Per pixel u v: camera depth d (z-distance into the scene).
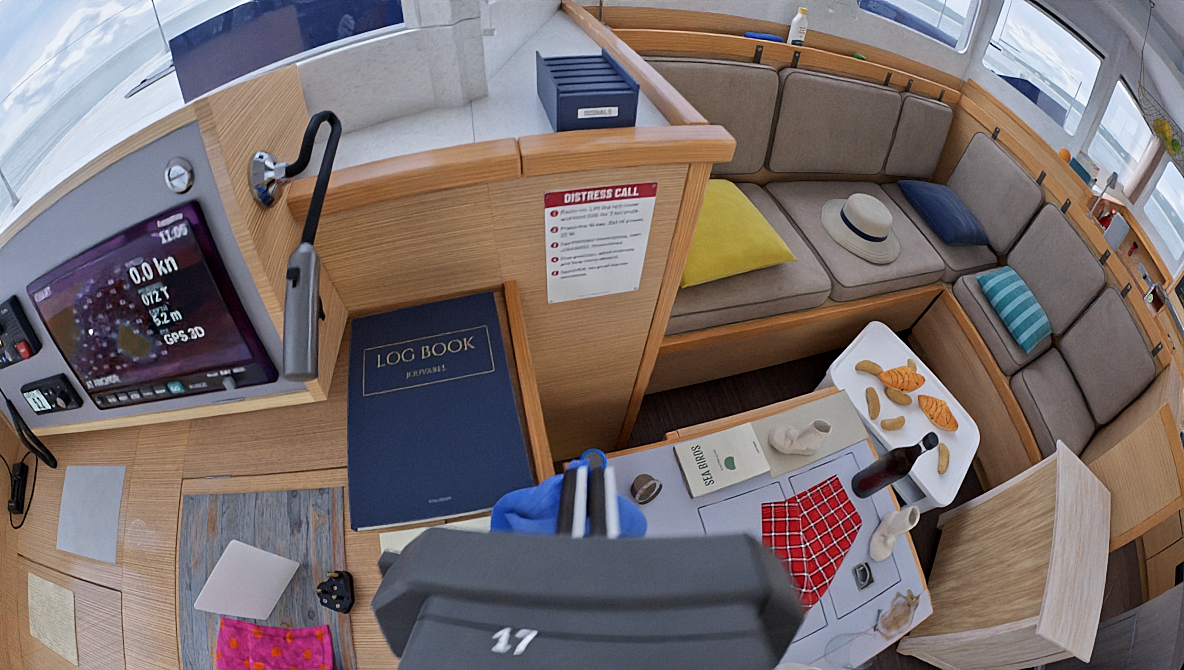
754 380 1.439
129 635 0.274
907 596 0.642
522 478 0.456
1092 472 0.561
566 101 0.476
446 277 0.593
